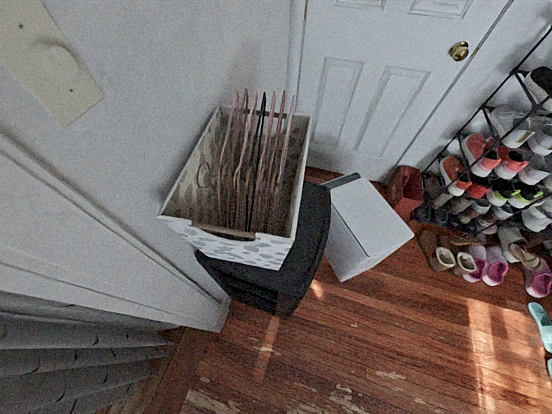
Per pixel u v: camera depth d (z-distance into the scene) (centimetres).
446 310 122.6
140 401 101.5
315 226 66.8
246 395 102.7
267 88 96.9
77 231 27.9
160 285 49.4
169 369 108.0
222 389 103.9
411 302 124.8
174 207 42.7
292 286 56.8
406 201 136.4
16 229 21.9
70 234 27.1
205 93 51.7
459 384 105.0
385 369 108.1
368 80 115.4
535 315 119.1
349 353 111.6
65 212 25.9
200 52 46.1
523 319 120.2
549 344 111.9
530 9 79.4
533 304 121.8
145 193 40.9
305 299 125.7
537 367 108.6
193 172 48.0
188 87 45.2
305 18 101.4
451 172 119.4
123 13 28.9
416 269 135.2
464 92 105.8
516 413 99.4
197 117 50.9
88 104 27.0
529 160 99.8
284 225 66.4
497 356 111.0
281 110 51.3
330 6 96.2
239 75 66.7
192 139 51.2
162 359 110.2
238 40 60.7
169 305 55.8
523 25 83.0
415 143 134.8
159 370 107.8
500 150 105.3
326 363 109.4
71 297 29.9
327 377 106.4
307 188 74.7
